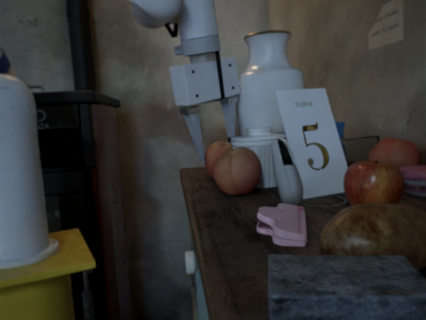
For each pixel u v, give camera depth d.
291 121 0.603
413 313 0.206
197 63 0.708
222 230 0.441
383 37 0.782
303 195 0.573
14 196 0.615
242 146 0.664
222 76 0.750
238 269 0.331
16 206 0.617
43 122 0.917
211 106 1.603
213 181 0.762
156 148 1.599
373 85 0.832
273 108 0.765
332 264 0.254
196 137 0.741
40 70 1.519
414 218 0.294
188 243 1.654
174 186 1.622
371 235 0.285
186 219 1.642
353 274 0.238
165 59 1.565
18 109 0.606
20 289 0.602
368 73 0.849
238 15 1.577
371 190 0.444
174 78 0.719
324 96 0.642
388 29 0.763
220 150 0.751
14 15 1.488
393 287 0.218
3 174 0.607
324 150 0.610
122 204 1.311
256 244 0.389
